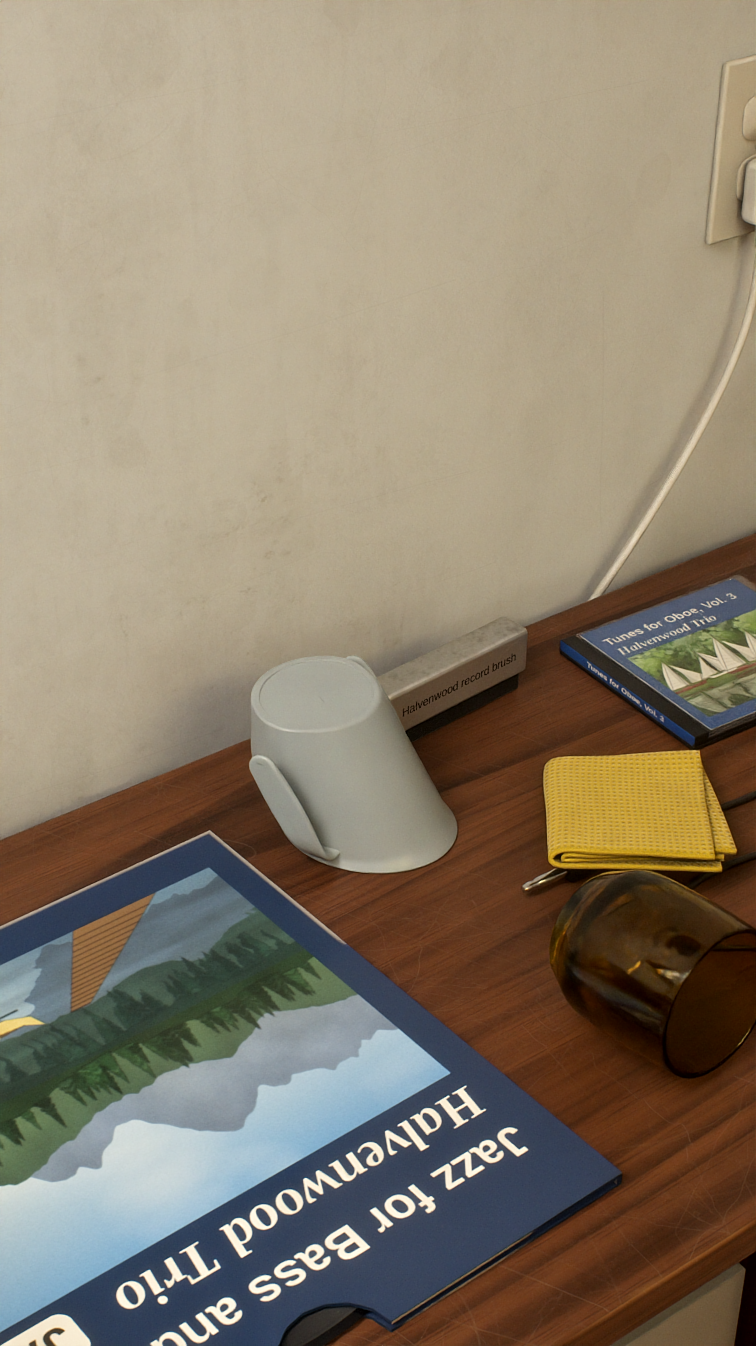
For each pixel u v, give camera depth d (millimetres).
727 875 1131
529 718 1251
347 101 1115
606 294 1301
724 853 1099
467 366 1256
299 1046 1007
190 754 1260
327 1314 879
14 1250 901
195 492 1172
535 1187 935
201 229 1095
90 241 1057
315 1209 923
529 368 1289
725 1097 993
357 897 1111
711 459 1437
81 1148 951
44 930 1075
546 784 1174
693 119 1279
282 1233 911
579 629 1334
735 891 1120
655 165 1277
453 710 1241
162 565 1181
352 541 1263
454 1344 872
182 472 1160
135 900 1096
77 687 1183
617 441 1369
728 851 1099
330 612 1279
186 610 1207
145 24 1021
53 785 1205
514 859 1140
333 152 1125
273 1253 902
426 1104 976
